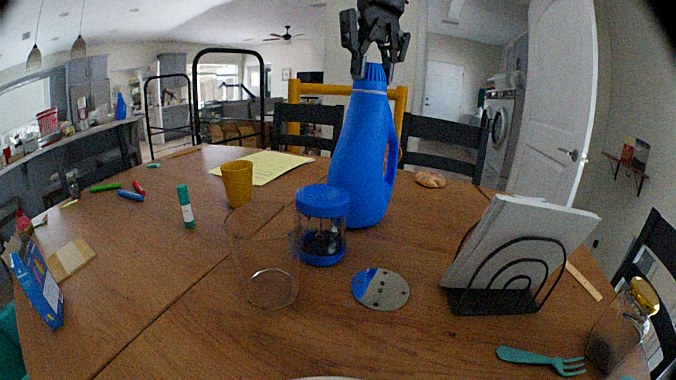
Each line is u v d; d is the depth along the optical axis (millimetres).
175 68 4808
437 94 4944
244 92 7884
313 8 3593
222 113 4371
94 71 2638
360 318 254
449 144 5321
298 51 6573
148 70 4015
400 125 1500
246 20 4072
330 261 327
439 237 407
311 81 6783
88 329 170
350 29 269
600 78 839
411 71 1583
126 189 550
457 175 3282
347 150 361
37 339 110
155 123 4573
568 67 674
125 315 209
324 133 2073
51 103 2070
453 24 3384
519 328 215
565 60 686
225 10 3259
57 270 225
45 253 252
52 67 1866
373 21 280
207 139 4200
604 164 1049
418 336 228
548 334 194
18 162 673
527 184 1268
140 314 218
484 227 201
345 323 247
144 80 4076
